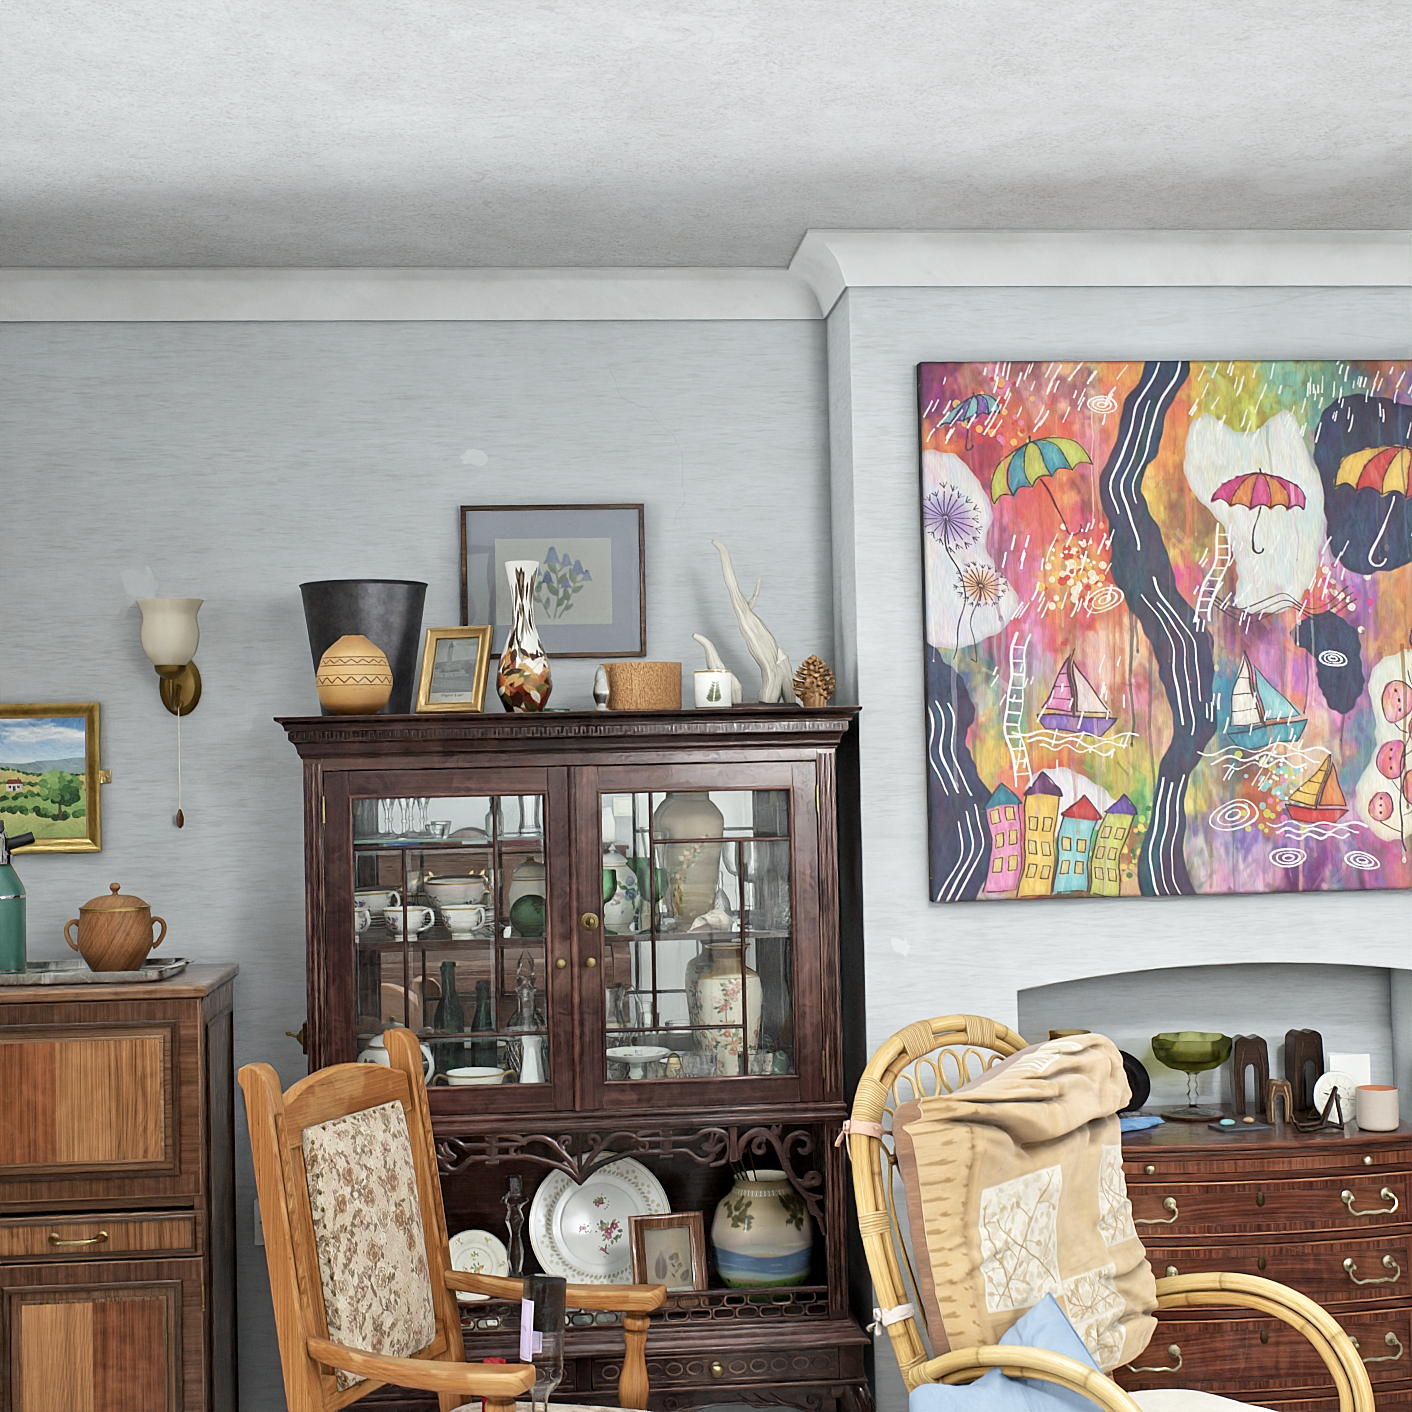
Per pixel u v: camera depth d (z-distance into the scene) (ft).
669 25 9.337
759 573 14.159
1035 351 13.371
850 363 13.268
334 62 9.730
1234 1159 13.073
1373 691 13.364
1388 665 13.378
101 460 13.794
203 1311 12.250
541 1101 12.713
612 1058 13.086
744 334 14.203
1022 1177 11.115
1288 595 13.335
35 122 10.526
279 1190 10.732
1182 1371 13.008
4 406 13.750
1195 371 13.329
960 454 13.175
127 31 9.266
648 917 13.733
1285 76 10.227
